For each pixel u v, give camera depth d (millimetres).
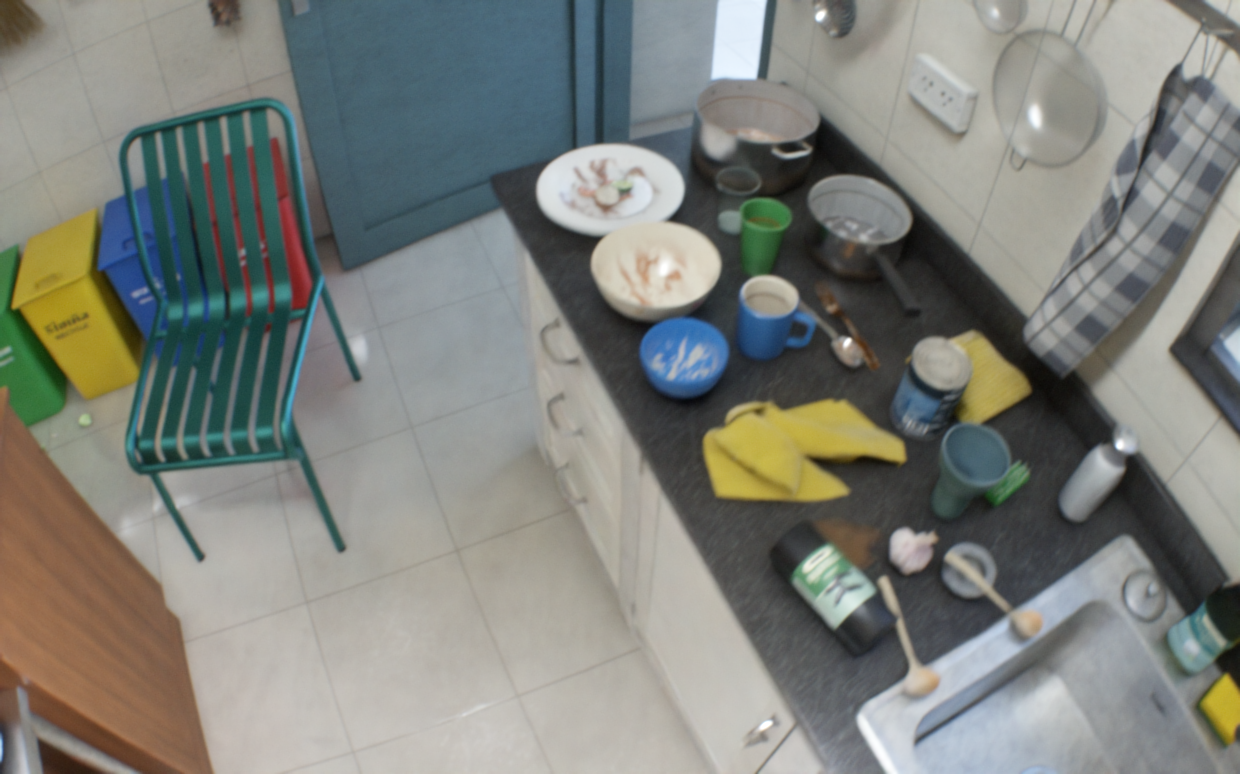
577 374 1438
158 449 2040
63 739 911
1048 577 955
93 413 2106
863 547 986
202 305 1759
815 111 1395
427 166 2418
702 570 1132
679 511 1019
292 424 1602
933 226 1281
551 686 1705
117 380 2142
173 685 1498
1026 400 1143
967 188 1191
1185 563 933
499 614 1809
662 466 1055
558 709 1671
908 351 1195
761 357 1165
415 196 2472
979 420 1098
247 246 1732
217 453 1563
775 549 933
